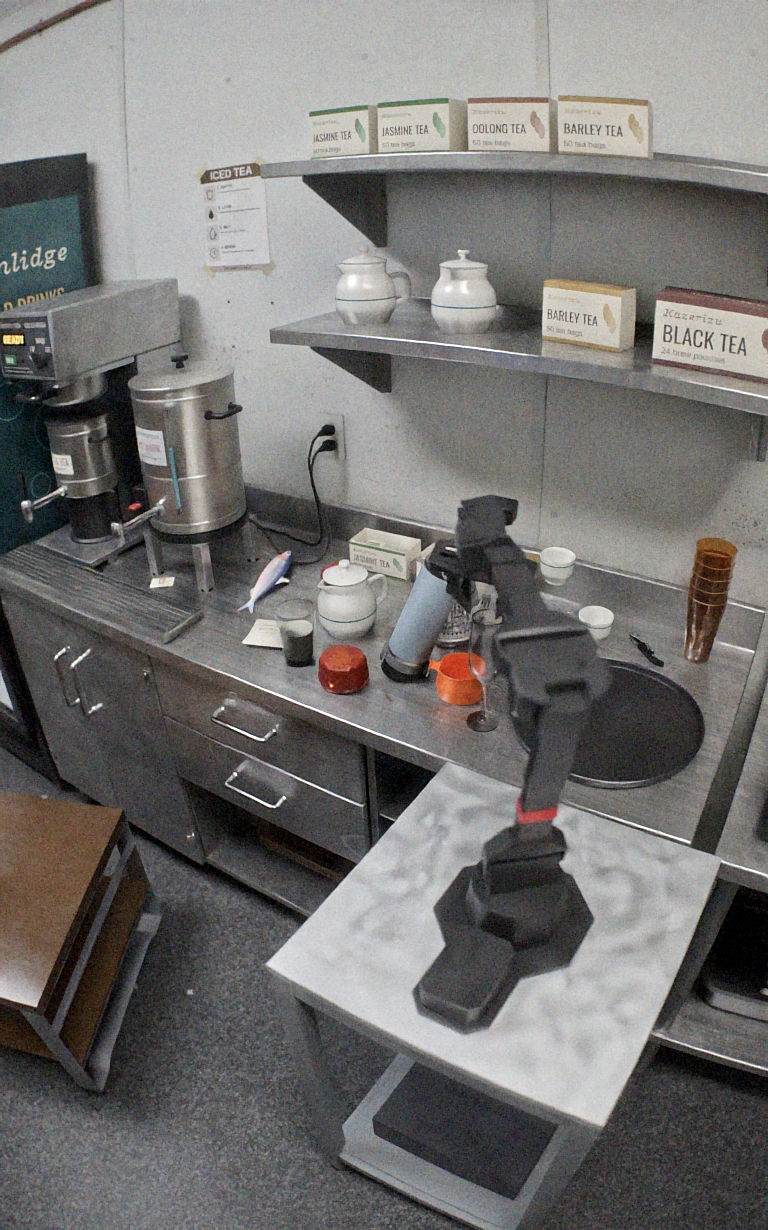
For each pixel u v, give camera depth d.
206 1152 1.405
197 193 1.768
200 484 1.684
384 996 0.891
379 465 1.870
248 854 2.058
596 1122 0.715
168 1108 1.501
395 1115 1.298
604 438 1.538
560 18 1.145
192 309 1.953
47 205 1.799
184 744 1.773
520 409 1.609
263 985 1.840
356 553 1.844
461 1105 1.314
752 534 1.451
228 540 2.029
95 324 1.683
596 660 0.739
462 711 1.400
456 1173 1.242
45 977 1.356
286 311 1.803
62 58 1.761
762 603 1.501
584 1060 0.792
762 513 1.420
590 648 0.756
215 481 1.701
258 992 1.820
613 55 1.139
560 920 0.961
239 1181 1.344
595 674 0.726
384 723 1.376
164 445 1.629
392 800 1.567
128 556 1.969
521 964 0.916
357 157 1.208
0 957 1.385
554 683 0.721
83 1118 1.445
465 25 1.241
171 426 1.605
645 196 1.256
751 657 1.508
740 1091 1.465
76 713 2.038
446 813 1.174
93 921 1.812
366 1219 1.270
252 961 1.907
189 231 1.837
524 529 1.738
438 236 1.514
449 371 1.655
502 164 1.091
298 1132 1.468
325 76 1.444
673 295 1.127
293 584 1.816
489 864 0.898
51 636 1.917
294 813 1.654
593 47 1.148
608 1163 1.356
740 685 1.429
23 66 1.848
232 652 1.578
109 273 2.054
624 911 0.988
